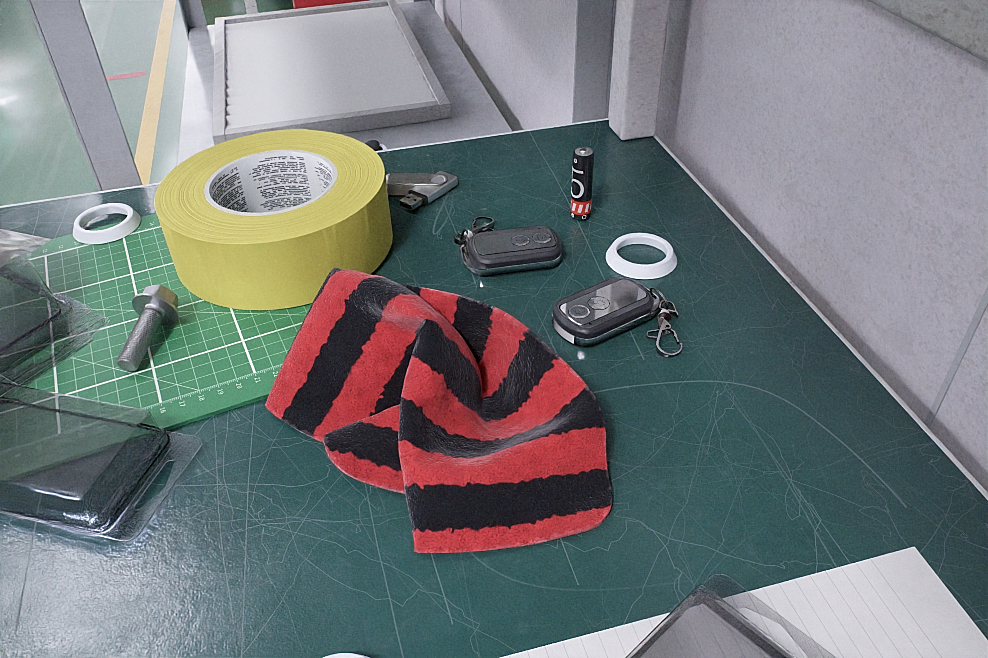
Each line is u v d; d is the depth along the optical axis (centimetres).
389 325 40.4
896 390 44.5
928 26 31.4
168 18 315.7
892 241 42.6
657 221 54.6
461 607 32.7
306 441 39.9
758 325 45.9
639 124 63.1
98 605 33.1
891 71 40.3
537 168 60.7
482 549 34.5
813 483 37.1
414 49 125.5
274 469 38.6
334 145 53.5
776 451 38.7
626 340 45.2
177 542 35.5
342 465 36.8
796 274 52.2
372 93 115.3
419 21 141.8
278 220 46.4
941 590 32.7
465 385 39.4
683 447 39.0
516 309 47.6
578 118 73.3
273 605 33.0
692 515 35.9
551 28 91.6
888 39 40.1
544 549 34.7
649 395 41.8
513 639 31.6
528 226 54.5
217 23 137.4
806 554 34.2
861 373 42.7
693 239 52.9
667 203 56.4
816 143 47.5
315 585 33.6
